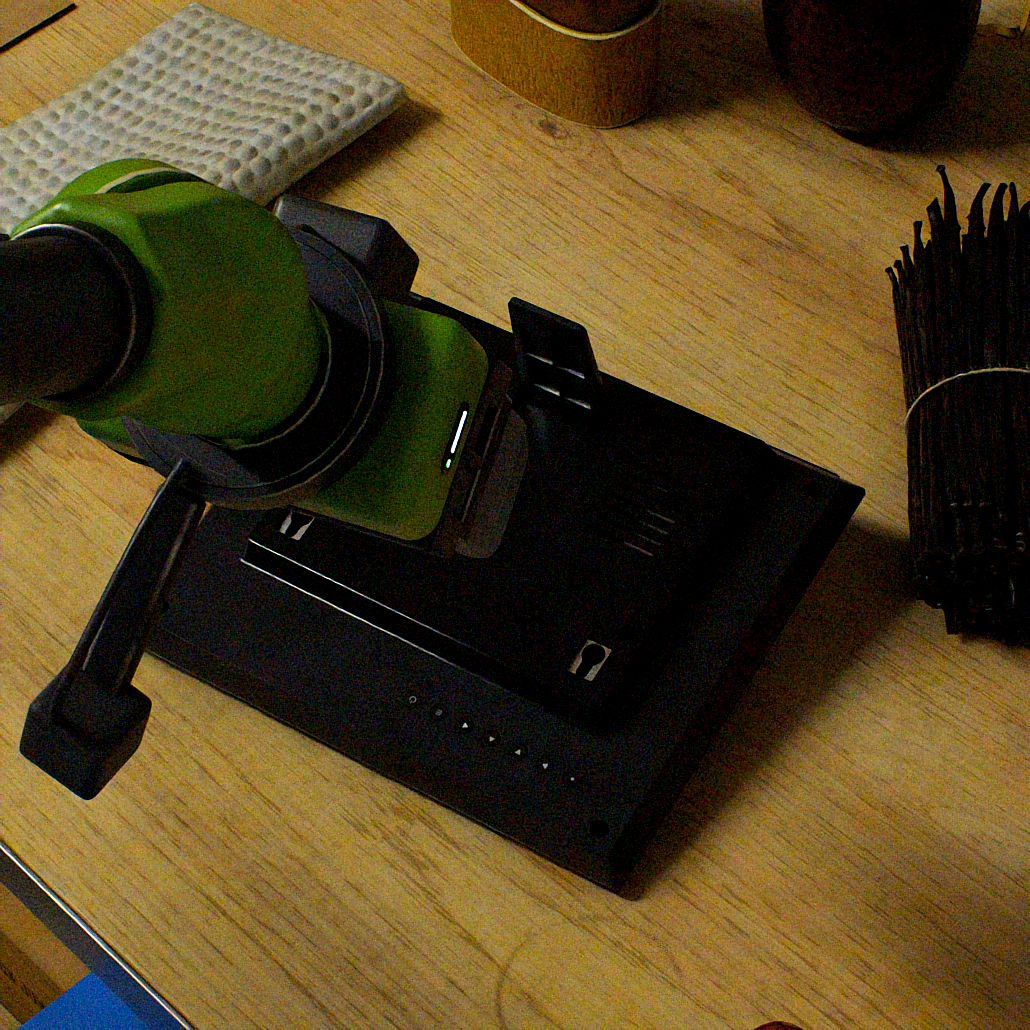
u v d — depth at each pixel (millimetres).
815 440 1054
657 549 955
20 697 990
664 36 1219
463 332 672
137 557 669
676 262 1122
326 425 657
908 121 1149
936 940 904
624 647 937
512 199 1152
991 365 982
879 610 997
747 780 951
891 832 933
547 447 992
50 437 1075
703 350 1088
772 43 1141
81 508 1049
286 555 977
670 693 939
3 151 1178
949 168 1153
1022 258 1014
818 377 1076
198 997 903
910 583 1005
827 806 942
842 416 1061
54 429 1078
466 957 909
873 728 963
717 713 940
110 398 567
